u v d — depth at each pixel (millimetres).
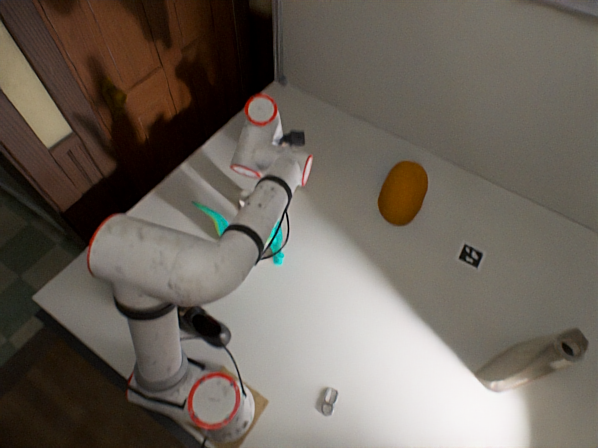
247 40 1793
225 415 830
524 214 1415
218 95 1848
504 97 1230
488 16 1093
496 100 1252
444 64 1266
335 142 1569
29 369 1724
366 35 1353
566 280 1280
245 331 1150
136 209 1363
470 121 1360
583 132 1169
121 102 1300
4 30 966
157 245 597
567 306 1231
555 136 1226
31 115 1127
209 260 598
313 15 1419
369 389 1078
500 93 1229
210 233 1323
